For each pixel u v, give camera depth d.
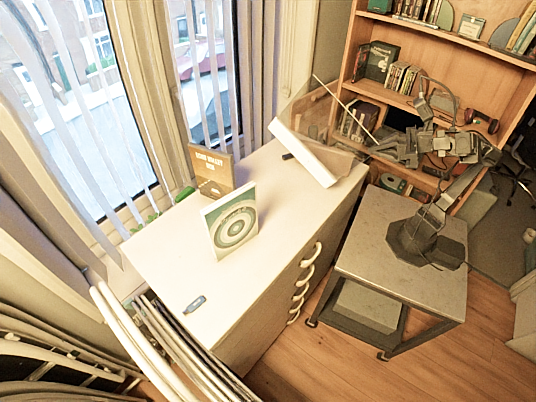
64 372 0.588
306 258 0.771
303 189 0.793
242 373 0.969
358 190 0.944
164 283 0.552
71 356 0.614
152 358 0.461
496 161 0.642
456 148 0.476
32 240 0.543
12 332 0.443
